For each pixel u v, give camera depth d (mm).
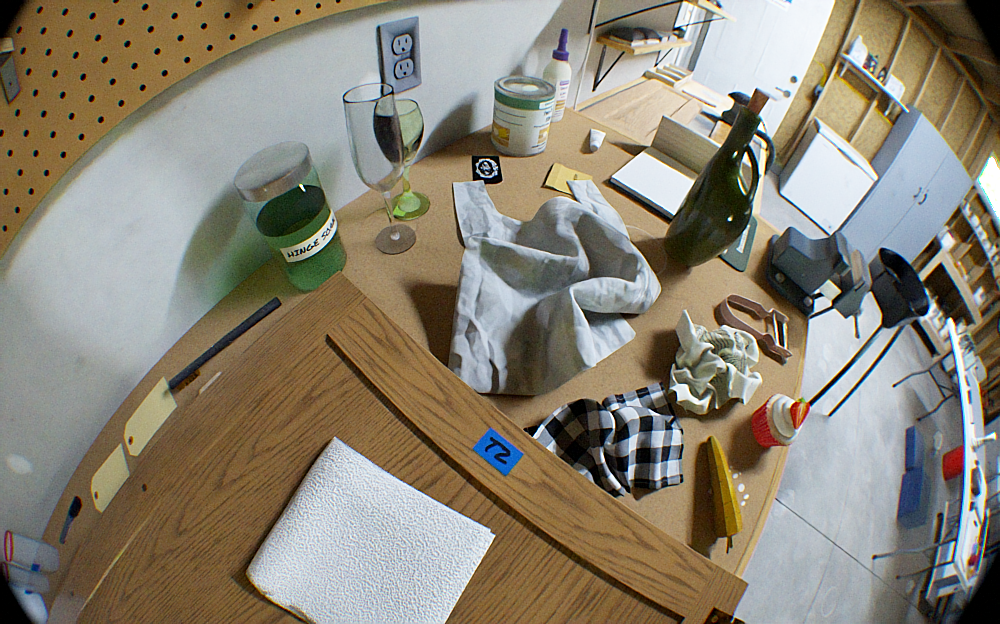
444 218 485
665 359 381
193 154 250
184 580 152
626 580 203
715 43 1670
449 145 599
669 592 194
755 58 1547
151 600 121
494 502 243
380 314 325
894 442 1073
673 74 1253
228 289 388
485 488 249
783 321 419
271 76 272
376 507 225
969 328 916
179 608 131
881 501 873
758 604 745
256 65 248
